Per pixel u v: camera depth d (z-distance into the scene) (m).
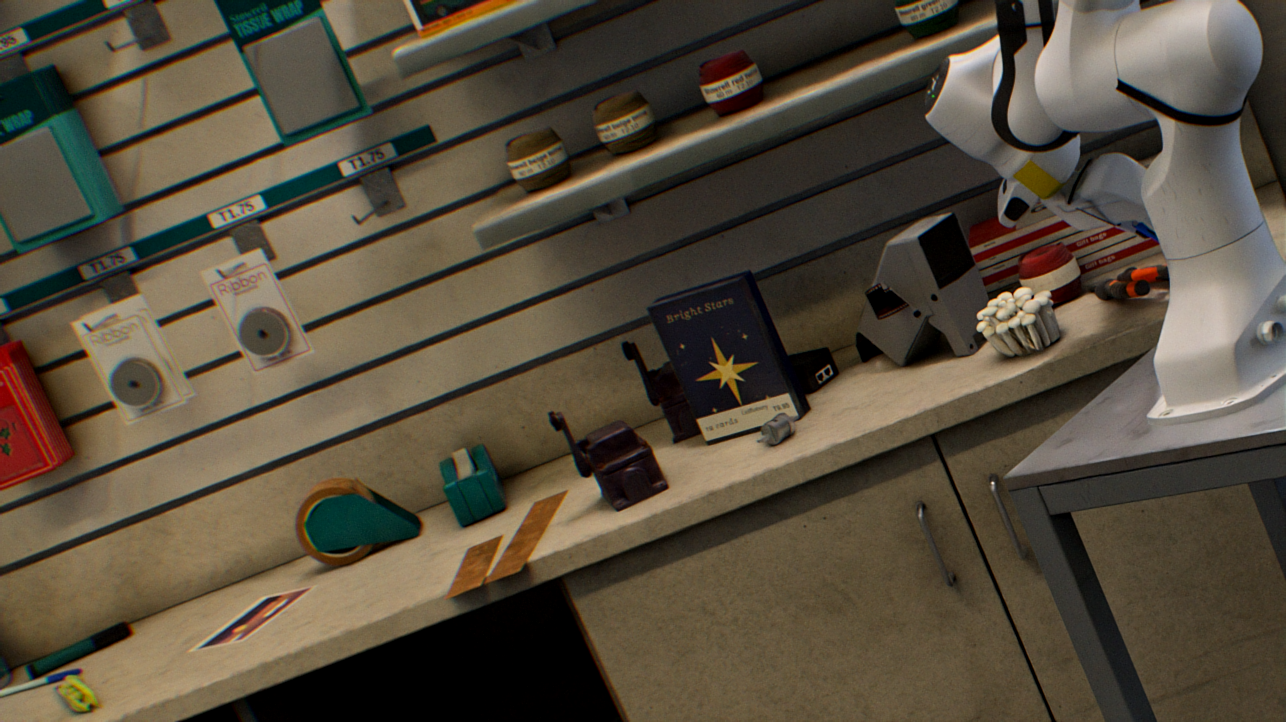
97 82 4.089
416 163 4.122
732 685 3.885
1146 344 3.732
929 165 4.126
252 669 3.849
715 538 3.829
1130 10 3.275
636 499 3.858
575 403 4.219
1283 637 3.870
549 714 4.359
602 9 4.064
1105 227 4.009
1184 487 3.213
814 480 3.808
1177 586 3.850
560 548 3.806
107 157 4.118
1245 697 3.893
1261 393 3.229
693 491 3.810
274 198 4.134
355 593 3.985
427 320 4.185
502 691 4.348
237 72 4.086
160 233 4.147
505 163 4.123
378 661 4.334
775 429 3.852
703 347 3.934
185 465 4.242
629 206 4.140
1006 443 3.795
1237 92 3.209
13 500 4.256
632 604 3.854
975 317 3.915
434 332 4.189
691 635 3.866
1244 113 4.107
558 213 3.917
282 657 3.844
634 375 4.208
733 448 3.929
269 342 4.073
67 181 4.003
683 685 3.885
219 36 4.073
